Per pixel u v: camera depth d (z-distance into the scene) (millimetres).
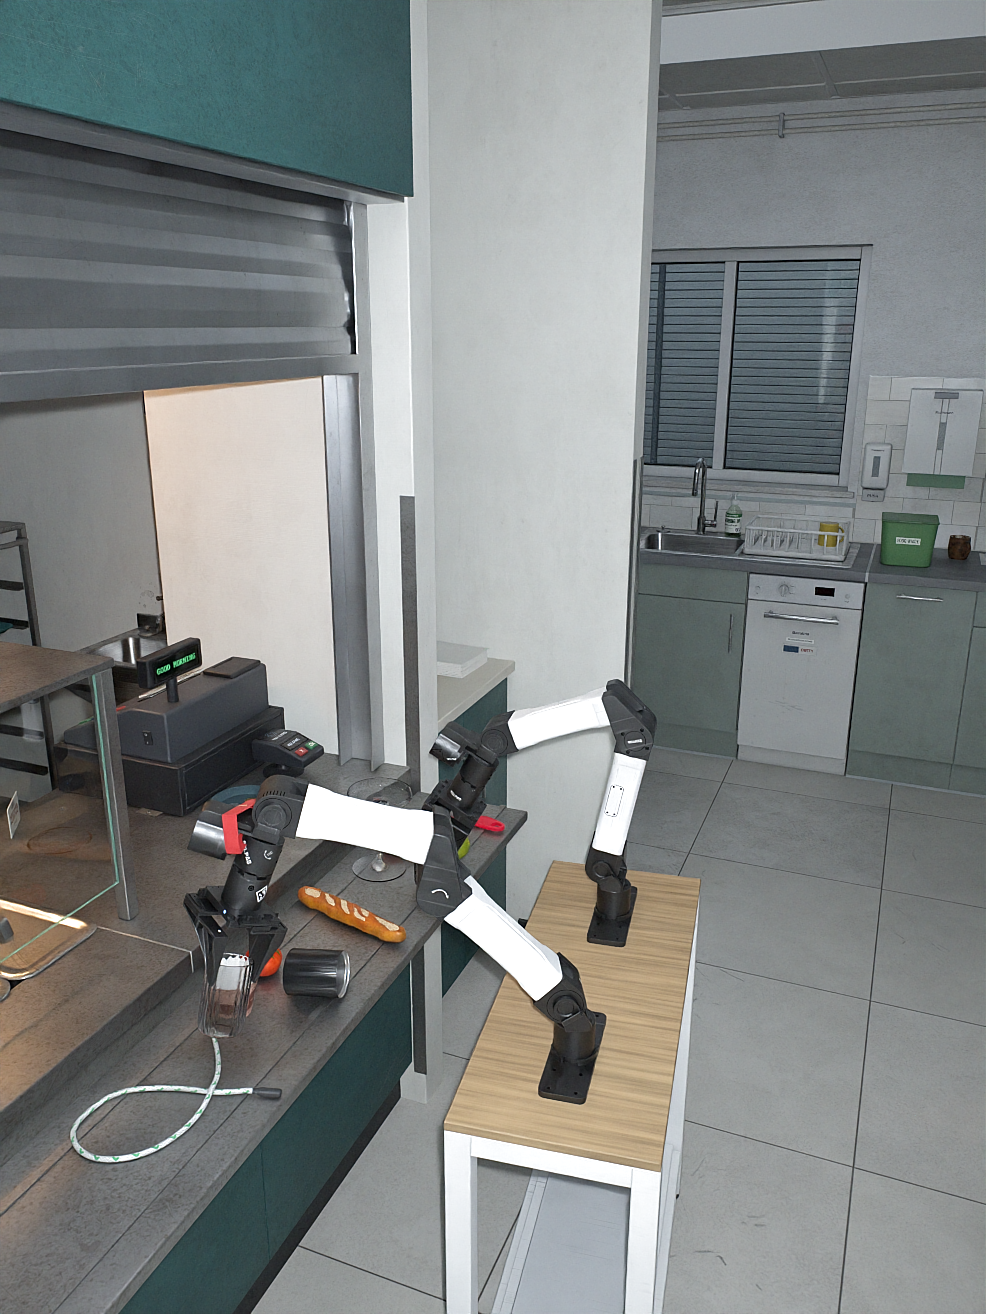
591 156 2511
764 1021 2870
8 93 1095
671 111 4437
